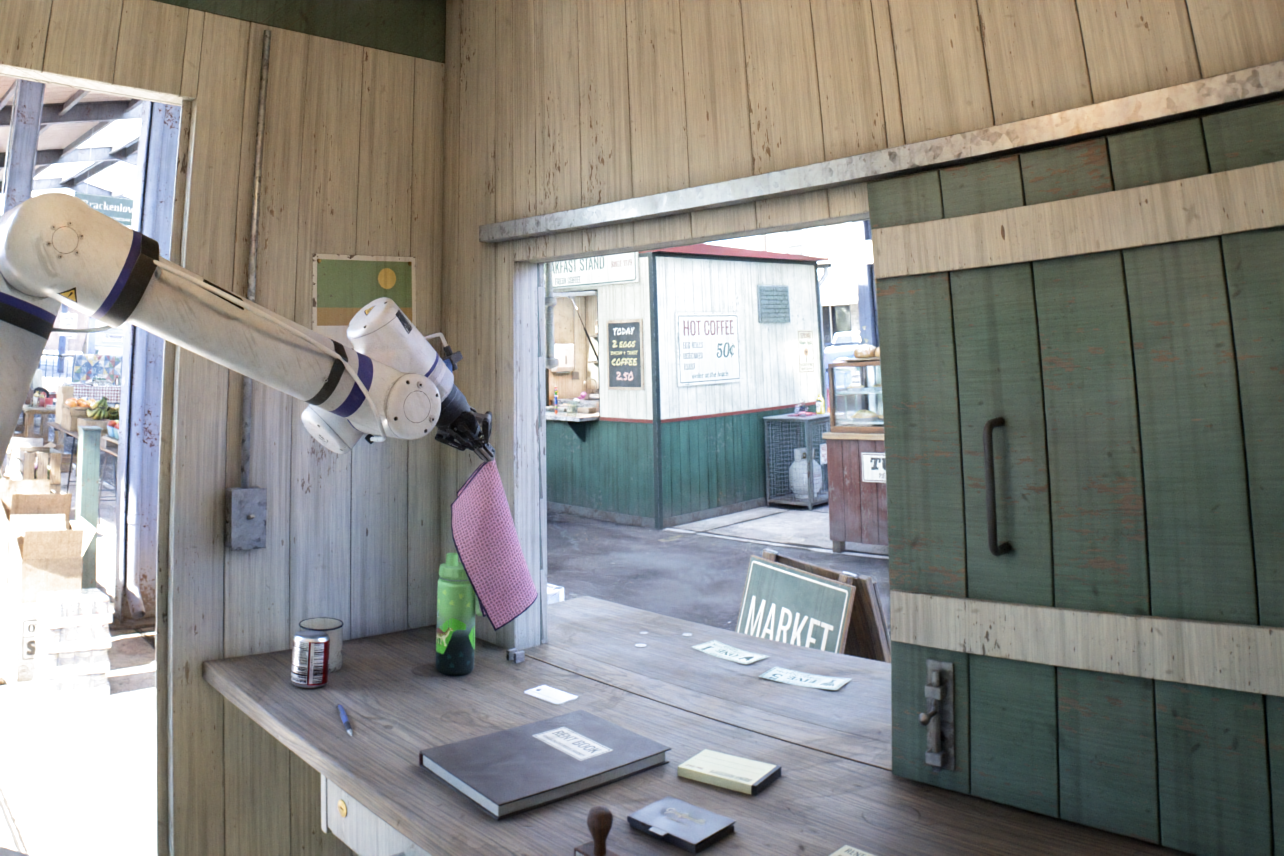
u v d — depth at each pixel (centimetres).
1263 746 78.2
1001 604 103.7
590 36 192.6
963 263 118.5
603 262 856.2
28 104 956.2
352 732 132.1
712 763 116.6
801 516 767.7
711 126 162.9
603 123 184.8
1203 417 91.7
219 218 188.1
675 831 97.6
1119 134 106.3
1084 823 89.4
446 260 218.5
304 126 205.5
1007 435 109.7
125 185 2345.5
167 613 162.8
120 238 116.7
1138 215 101.5
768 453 842.4
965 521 111.7
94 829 236.8
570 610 205.1
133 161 2009.7
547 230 186.0
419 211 219.1
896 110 134.9
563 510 835.8
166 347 177.1
